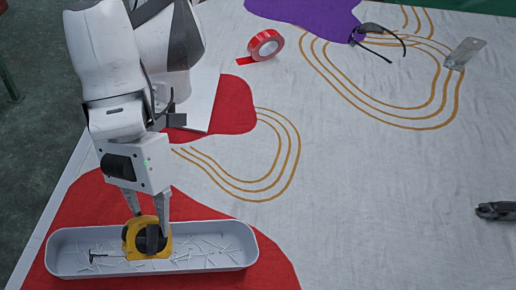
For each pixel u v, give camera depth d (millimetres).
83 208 771
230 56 1084
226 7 1256
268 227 732
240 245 706
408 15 1196
